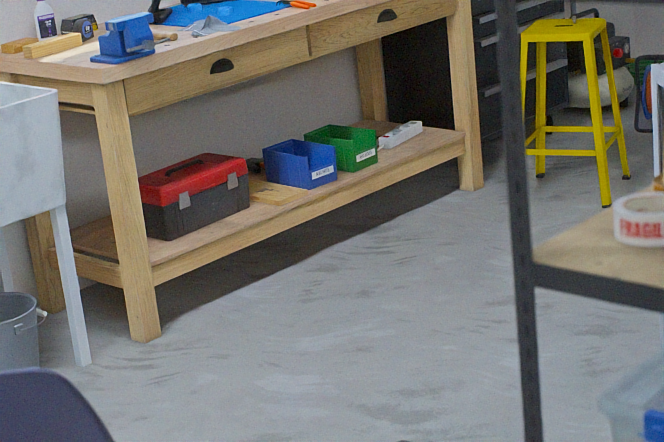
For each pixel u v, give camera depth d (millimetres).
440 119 5832
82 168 4914
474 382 3938
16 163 4010
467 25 5406
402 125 5546
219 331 4483
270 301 4686
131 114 4308
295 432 3760
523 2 5811
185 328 4537
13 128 3979
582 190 5463
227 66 4514
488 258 4859
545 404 3765
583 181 5569
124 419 3943
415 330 4329
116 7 4921
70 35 4477
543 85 5526
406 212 5428
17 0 4624
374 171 5155
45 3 4604
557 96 6125
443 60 5725
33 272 4826
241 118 5432
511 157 2050
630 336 4124
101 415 3983
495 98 5801
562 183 5572
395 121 6010
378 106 5840
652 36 7332
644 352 4010
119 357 4367
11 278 4523
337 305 4591
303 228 5373
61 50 4447
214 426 3844
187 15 4813
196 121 5267
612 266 2029
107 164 4296
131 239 4346
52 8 4728
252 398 3988
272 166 5094
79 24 4550
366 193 5152
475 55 5662
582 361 3996
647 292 1959
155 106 4372
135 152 5076
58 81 4383
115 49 4188
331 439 3700
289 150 5203
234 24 4578
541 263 2076
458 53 5426
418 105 5892
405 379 4003
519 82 1999
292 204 4865
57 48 4434
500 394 3850
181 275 5015
